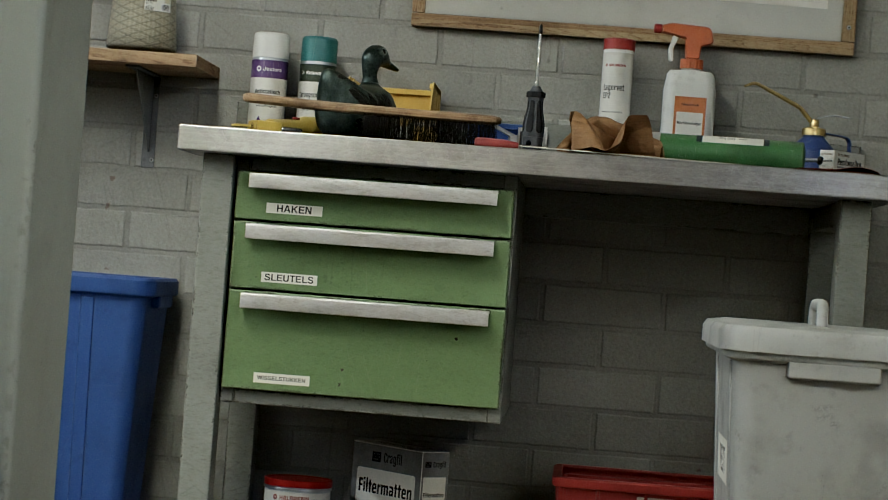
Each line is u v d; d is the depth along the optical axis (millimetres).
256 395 3617
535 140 3601
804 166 3727
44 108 1911
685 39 4010
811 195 3496
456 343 3579
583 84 4100
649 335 4085
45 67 1904
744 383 2891
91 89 4154
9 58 1890
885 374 2873
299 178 3564
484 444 4101
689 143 3736
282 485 3873
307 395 3612
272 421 4125
